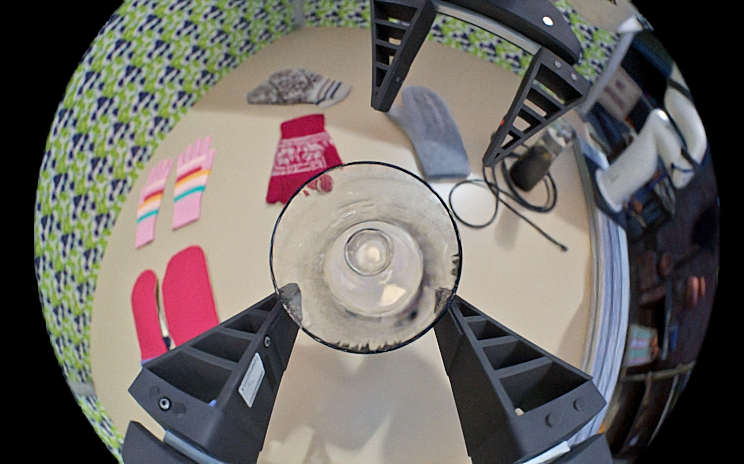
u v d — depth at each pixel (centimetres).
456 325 7.5
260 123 42.1
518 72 61.6
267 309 8.3
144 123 31.4
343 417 23.9
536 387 5.2
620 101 79.6
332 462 20.5
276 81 44.9
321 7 59.6
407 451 21.9
